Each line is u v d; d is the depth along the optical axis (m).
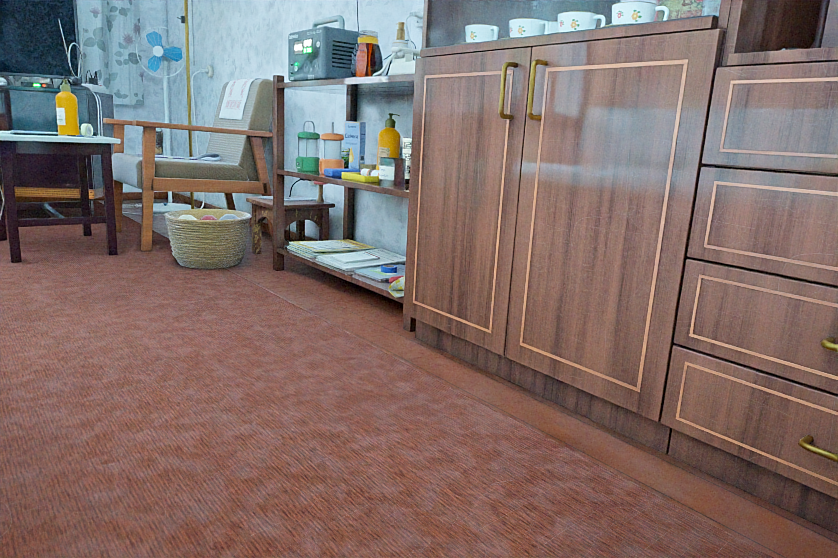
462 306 1.538
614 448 1.204
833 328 0.899
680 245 1.070
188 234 2.419
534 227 1.327
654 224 1.105
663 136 1.074
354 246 2.483
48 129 3.267
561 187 1.259
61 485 0.981
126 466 1.044
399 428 1.229
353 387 1.413
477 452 1.152
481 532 0.920
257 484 1.012
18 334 1.637
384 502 0.981
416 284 1.678
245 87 3.058
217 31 3.698
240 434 1.172
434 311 1.628
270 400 1.324
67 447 1.094
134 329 1.723
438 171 1.557
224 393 1.346
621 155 1.143
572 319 1.272
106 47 4.129
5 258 2.475
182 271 2.415
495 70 1.369
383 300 2.171
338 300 2.141
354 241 2.614
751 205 0.971
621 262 1.166
